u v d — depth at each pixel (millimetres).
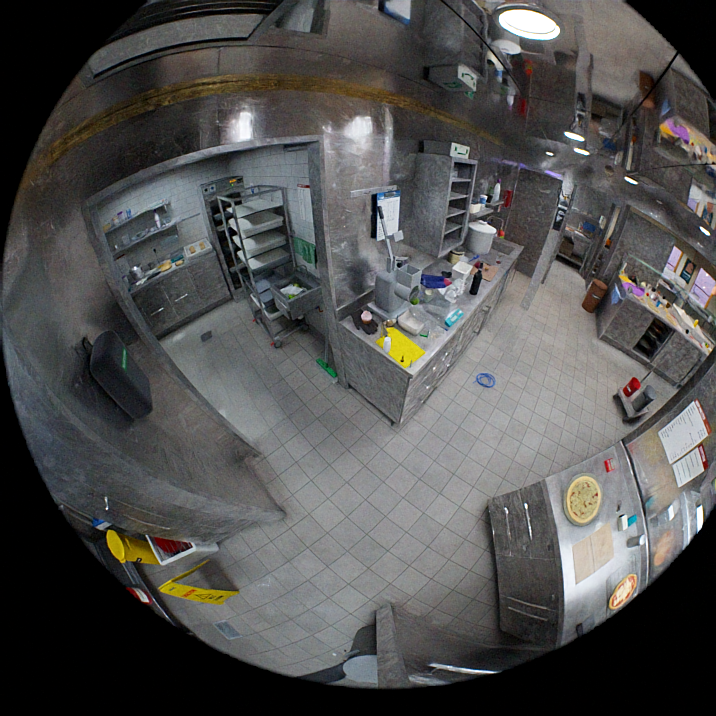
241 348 2390
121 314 487
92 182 227
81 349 240
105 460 167
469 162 1423
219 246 2508
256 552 806
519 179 3435
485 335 2747
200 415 934
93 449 141
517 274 4133
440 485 1391
